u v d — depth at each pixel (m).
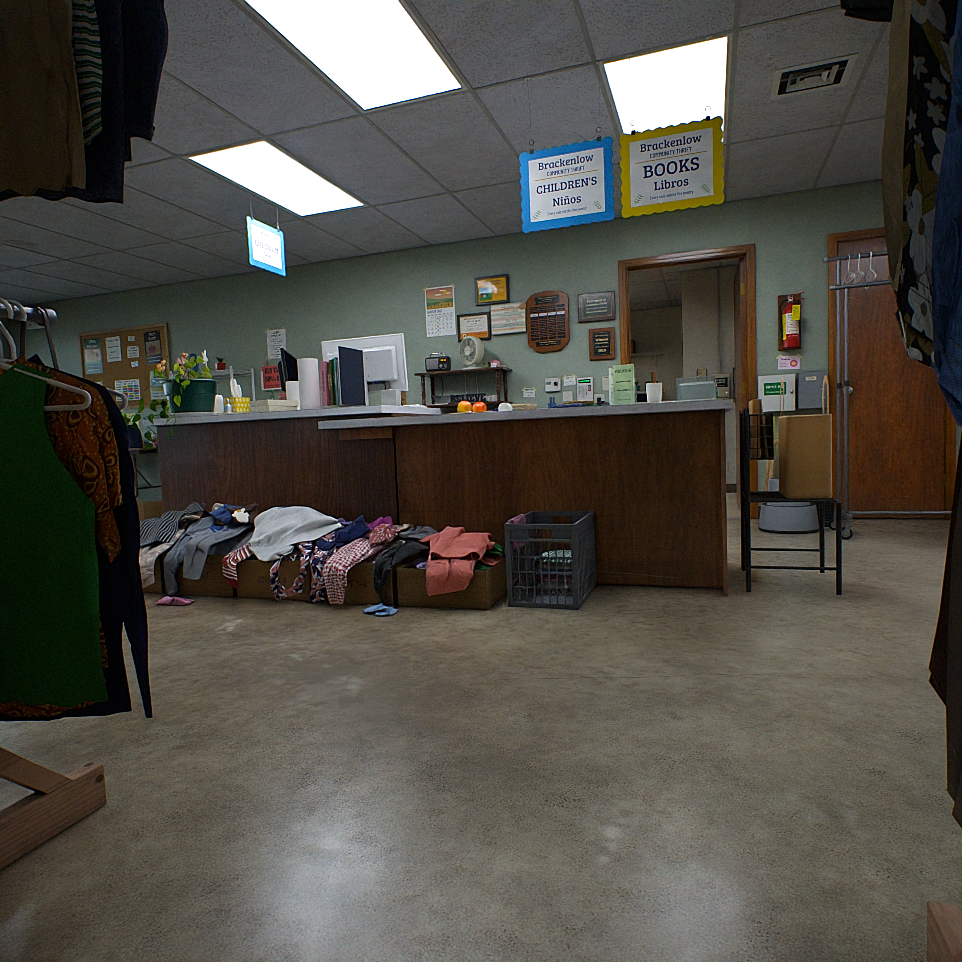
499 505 3.293
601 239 5.331
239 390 4.223
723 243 5.036
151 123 1.187
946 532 4.179
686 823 1.230
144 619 1.218
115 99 1.191
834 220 4.781
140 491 7.144
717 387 7.039
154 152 3.767
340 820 1.287
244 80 3.061
